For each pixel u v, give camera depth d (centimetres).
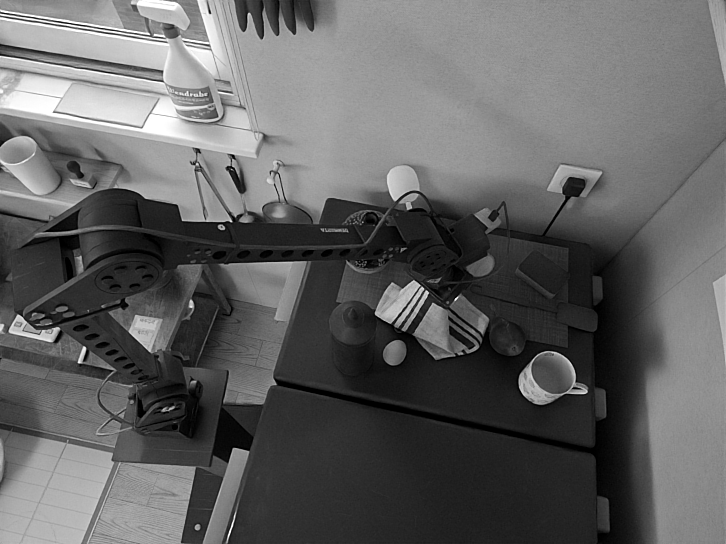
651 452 91.8
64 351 152.4
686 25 72.2
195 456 88.0
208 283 181.8
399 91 93.5
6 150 121.8
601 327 124.5
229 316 208.1
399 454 90.3
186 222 50.4
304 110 103.0
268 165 121.7
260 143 110.5
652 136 90.4
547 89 86.4
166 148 124.4
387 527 84.6
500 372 97.9
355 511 85.7
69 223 47.3
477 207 118.9
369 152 110.0
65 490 174.9
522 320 103.1
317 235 58.9
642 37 75.0
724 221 83.3
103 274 43.7
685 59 76.6
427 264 70.4
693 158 92.8
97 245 43.3
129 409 91.8
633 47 76.7
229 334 204.3
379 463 89.5
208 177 128.2
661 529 84.4
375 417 93.4
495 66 84.6
